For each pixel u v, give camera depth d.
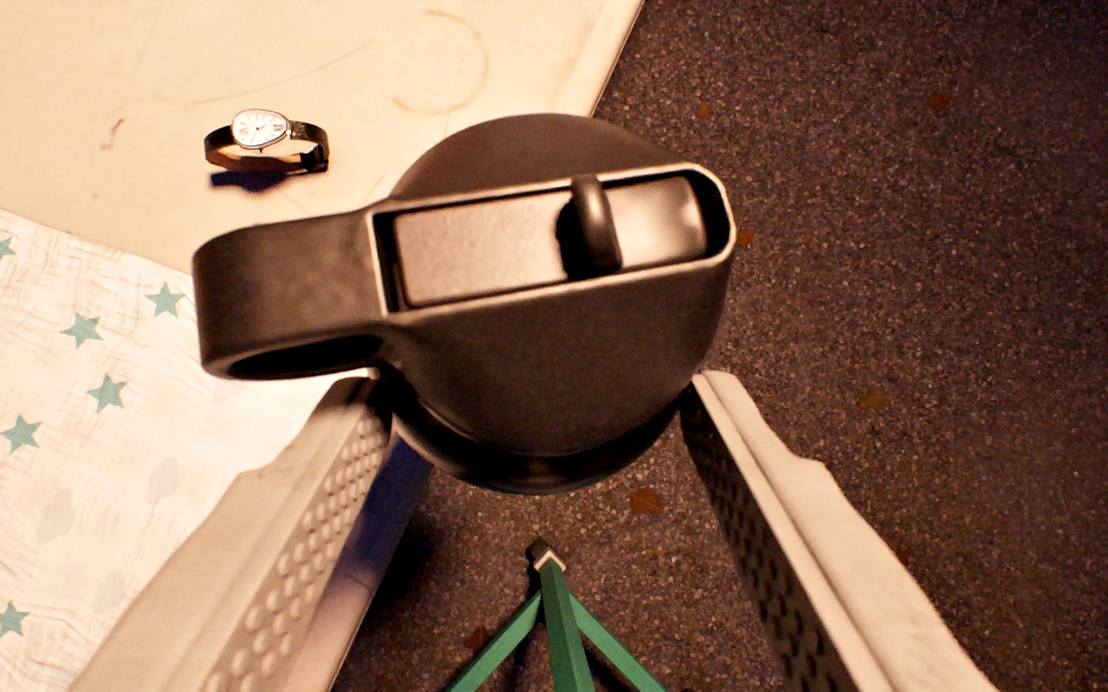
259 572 0.068
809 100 1.068
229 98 0.355
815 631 0.063
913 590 0.065
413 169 0.095
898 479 0.978
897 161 1.064
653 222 0.089
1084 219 1.078
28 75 0.348
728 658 0.915
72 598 0.308
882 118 1.075
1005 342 1.030
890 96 1.083
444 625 0.889
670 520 0.939
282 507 0.079
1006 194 1.072
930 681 0.055
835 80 1.079
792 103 1.065
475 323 0.083
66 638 0.305
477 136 0.100
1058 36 1.131
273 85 0.359
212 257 0.081
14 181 0.338
